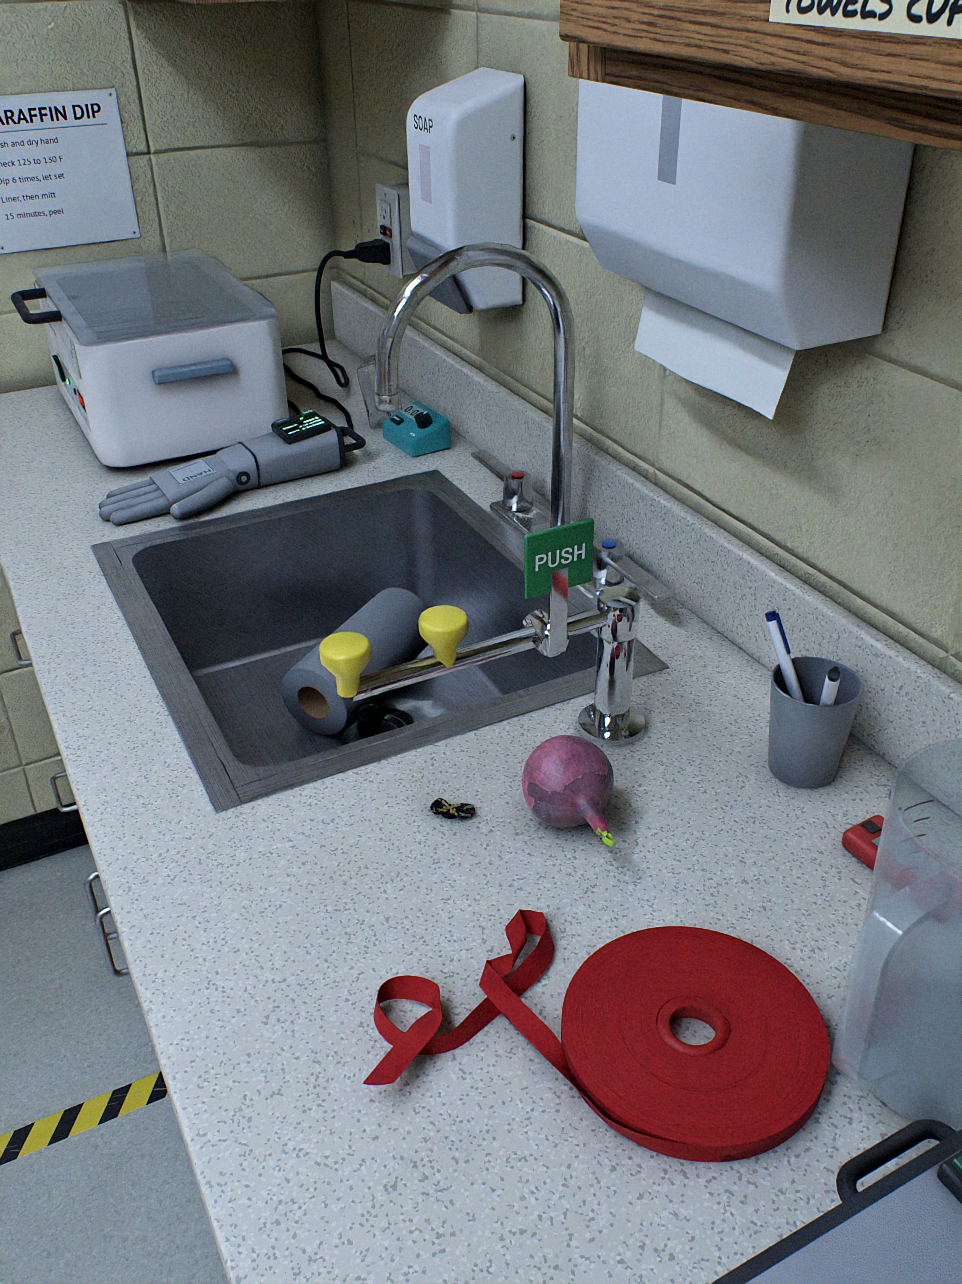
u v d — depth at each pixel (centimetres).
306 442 143.7
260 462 141.5
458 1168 65.2
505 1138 66.8
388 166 161.4
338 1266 60.5
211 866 86.3
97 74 161.0
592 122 94.1
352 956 78.7
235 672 140.3
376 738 99.3
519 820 90.3
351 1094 69.4
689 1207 63.1
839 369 92.1
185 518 136.8
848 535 96.1
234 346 145.3
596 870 85.5
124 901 83.3
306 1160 65.7
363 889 84.1
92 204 168.3
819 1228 49.9
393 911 82.2
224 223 178.7
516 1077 70.3
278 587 140.5
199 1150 66.3
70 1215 157.6
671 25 50.3
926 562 89.0
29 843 215.7
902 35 39.6
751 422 103.8
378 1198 63.7
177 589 134.4
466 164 123.6
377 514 142.7
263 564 138.3
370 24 154.7
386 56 152.7
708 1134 65.0
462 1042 72.2
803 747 90.5
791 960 77.9
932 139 42.1
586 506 131.0
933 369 83.5
